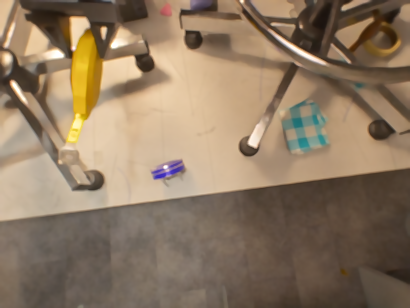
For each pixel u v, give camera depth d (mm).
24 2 202
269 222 1468
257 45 595
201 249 1434
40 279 1395
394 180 1525
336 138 546
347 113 559
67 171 430
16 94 440
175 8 616
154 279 1398
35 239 1441
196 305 1371
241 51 591
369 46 579
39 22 229
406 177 1530
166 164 450
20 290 1382
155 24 606
